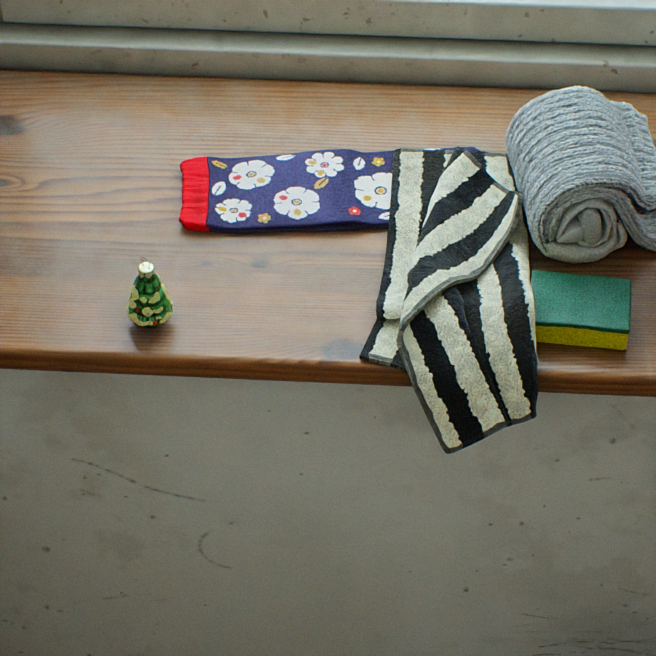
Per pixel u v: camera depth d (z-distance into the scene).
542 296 1.480
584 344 1.473
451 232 1.526
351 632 1.774
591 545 1.656
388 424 1.554
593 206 1.493
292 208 1.568
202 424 1.567
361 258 1.543
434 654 1.792
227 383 1.528
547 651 1.778
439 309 1.466
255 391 1.534
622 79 1.685
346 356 1.468
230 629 1.782
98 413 1.565
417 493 1.617
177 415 1.561
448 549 1.672
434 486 1.609
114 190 1.600
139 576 1.729
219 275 1.529
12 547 1.708
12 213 1.580
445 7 1.666
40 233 1.563
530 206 1.510
